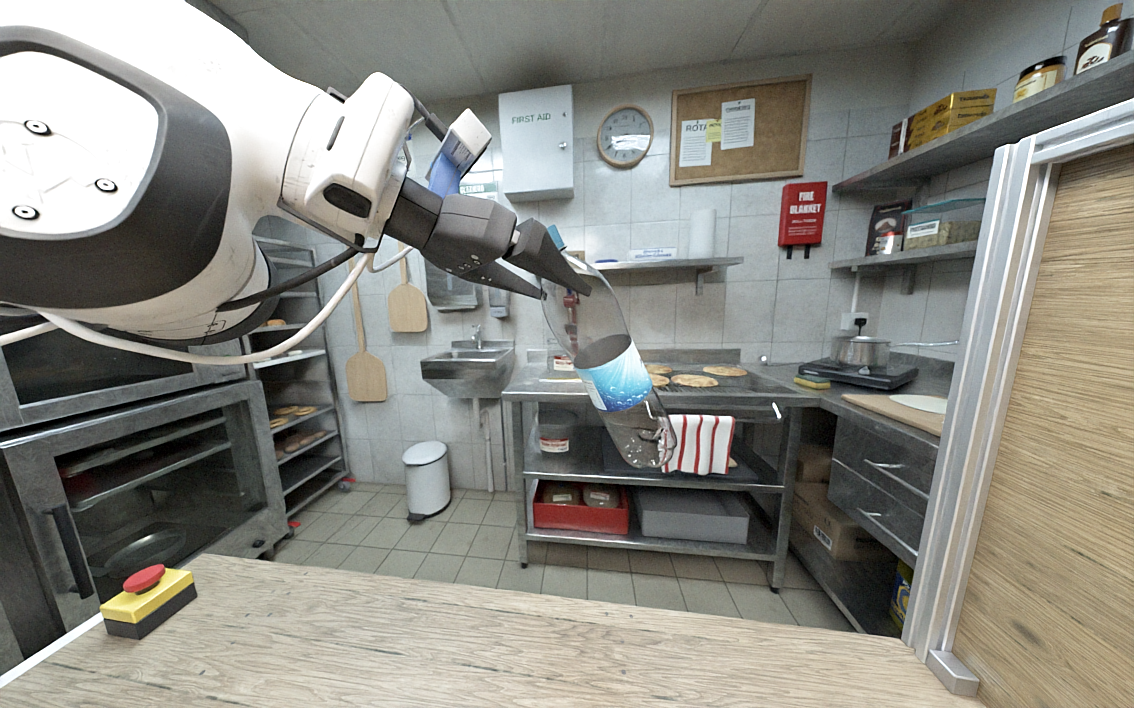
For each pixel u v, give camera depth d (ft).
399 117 0.498
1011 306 1.030
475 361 4.536
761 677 1.243
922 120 3.403
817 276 4.726
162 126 0.398
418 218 0.714
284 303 6.202
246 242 0.551
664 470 3.480
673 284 5.056
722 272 4.916
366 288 5.882
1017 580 1.045
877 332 4.730
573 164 4.608
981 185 3.449
